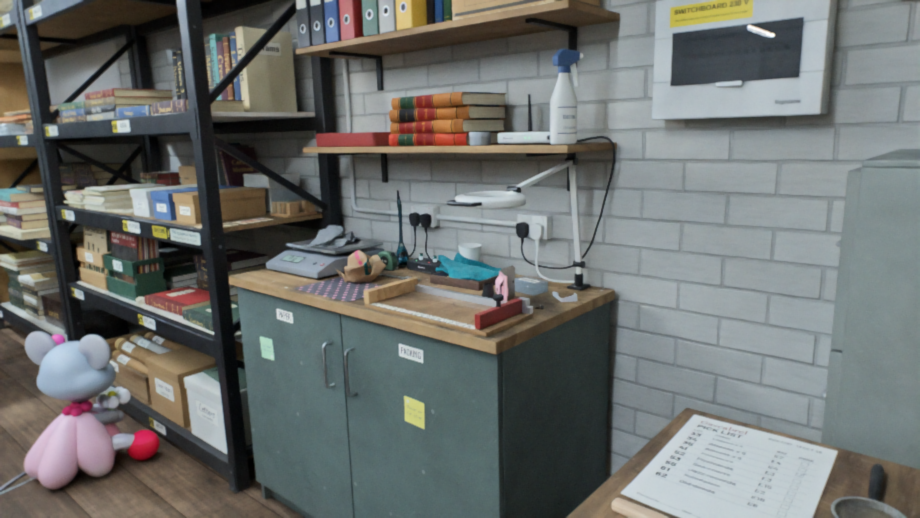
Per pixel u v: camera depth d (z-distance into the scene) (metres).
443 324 1.564
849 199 1.027
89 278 3.351
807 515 0.771
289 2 2.719
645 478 0.862
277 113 2.471
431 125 1.949
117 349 3.607
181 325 2.587
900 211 0.982
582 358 1.793
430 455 1.690
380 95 2.446
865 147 1.430
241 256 3.018
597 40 1.814
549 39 1.916
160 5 3.039
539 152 1.677
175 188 2.796
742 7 1.472
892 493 0.814
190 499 2.422
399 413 1.747
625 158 1.820
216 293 2.296
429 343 1.617
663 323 1.830
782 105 1.452
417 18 1.905
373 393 1.809
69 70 4.516
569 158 1.793
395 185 2.477
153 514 2.330
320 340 1.940
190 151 3.533
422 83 2.290
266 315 2.127
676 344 1.815
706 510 0.788
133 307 2.888
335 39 2.133
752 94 1.490
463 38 2.013
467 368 1.542
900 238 0.988
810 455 0.911
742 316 1.678
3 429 3.058
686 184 1.716
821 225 1.517
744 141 1.599
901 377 1.020
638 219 1.826
